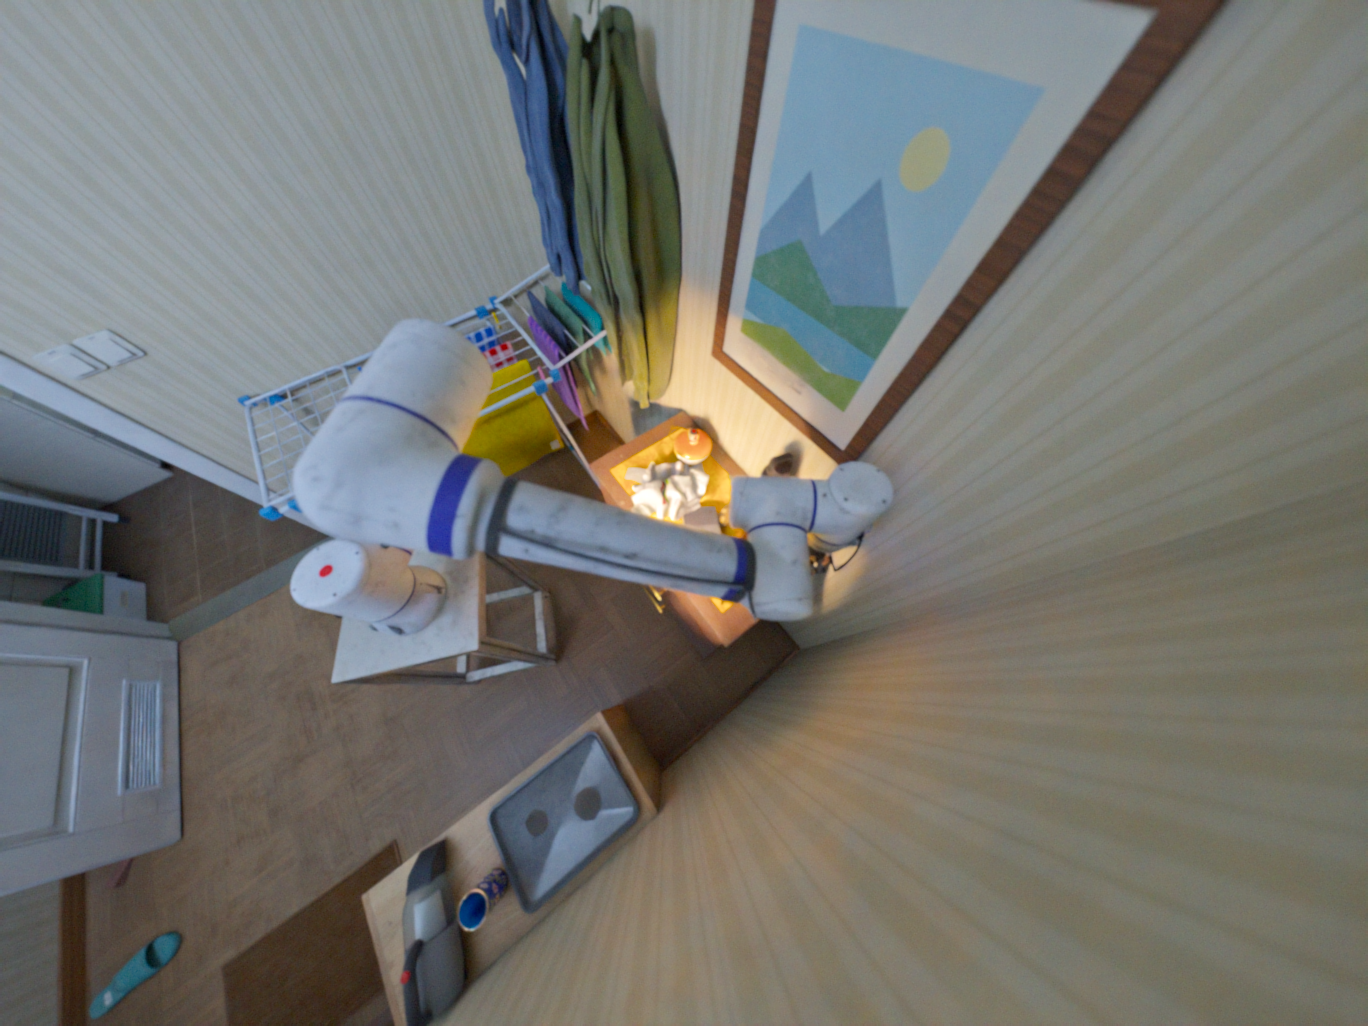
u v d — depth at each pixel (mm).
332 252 1048
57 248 769
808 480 605
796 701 935
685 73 577
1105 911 182
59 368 885
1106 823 215
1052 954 182
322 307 1124
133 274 859
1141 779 222
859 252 503
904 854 302
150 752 1363
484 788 1397
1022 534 539
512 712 1520
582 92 586
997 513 554
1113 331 355
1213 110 252
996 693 397
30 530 1591
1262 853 158
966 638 562
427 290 1261
